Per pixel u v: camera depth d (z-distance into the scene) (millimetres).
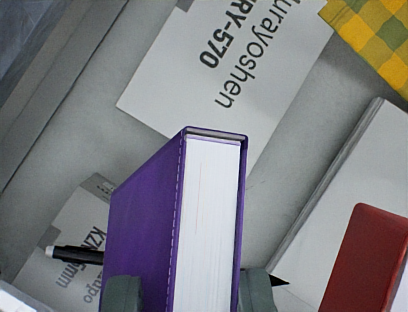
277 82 583
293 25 583
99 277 608
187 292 219
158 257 234
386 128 736
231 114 578
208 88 575
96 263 406
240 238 226
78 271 605
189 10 569
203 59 573
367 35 425
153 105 568
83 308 607
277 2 580
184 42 570
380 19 428
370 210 409
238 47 577
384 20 428
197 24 571
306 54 585
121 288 218
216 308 222
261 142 583
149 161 273
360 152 733
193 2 569
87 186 621
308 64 586
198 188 227
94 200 604
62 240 602
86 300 607
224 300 223
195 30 571
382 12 428
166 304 215
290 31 582
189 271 221
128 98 565
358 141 732
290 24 582
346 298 393
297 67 585
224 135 233
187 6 569
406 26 431
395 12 429
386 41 428
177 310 216
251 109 581
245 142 236
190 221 224
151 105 568
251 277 227
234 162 235
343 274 414
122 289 218
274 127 584
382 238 368
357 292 378
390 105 735
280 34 581
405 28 431
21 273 598
